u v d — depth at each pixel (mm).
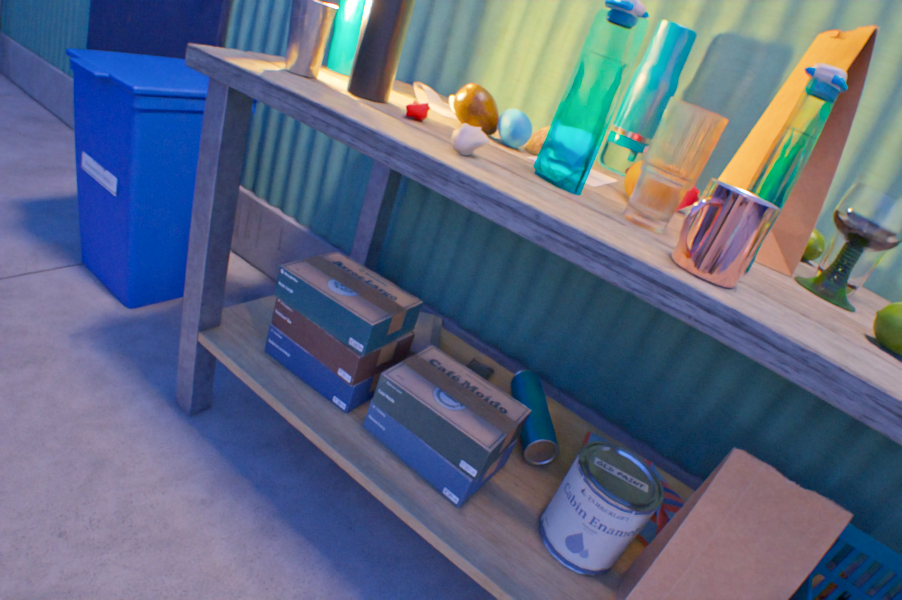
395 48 846
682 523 716
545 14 1141
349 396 1002
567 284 1263
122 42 2044
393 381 923
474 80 1279
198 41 1765
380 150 693
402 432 941
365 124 698
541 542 893
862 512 1014
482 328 1434
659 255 577
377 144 693
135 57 1399
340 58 1049
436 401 912
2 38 2891
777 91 940
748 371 1089
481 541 856
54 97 2565
